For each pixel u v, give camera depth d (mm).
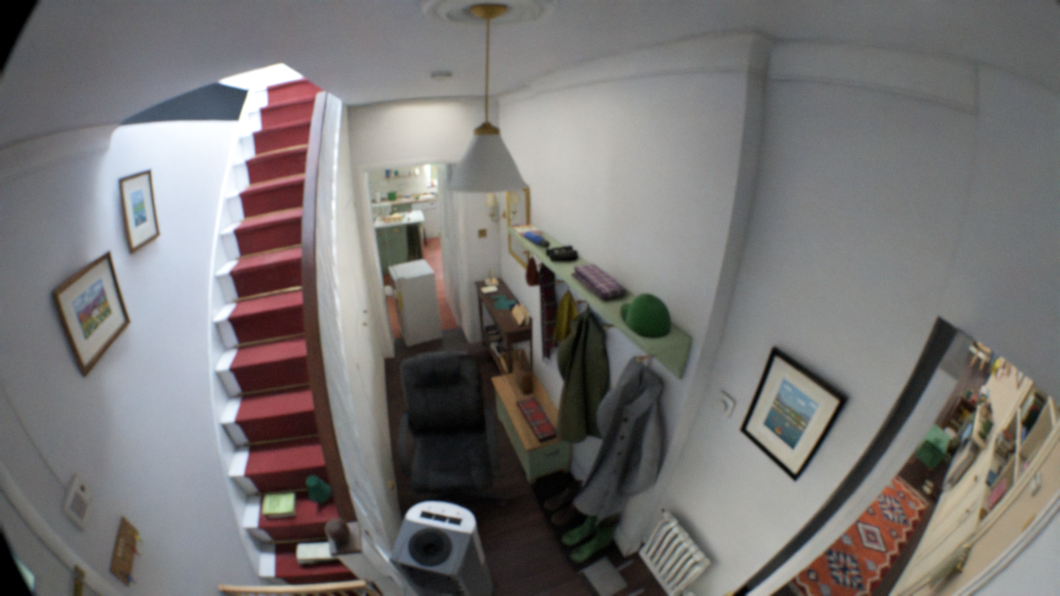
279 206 2023
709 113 977
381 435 2393
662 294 1385
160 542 594
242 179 1968
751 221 1037
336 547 907
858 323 736
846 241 740
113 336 678
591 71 1470
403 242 5845
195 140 1328
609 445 1699
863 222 681
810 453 891
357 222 3127
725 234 1038
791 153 839
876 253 661
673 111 1119
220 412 1438
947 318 434
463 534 1292
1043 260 191
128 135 696
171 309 1146
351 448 1461
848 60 553
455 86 2252
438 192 4416
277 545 1378
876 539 1621
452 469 1986
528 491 2446
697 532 1452
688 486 1505
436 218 7697
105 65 208
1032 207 200
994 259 312
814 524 1239
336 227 2000
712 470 1347
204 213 1529
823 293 834
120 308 735
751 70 792
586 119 1654
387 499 1887
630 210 1483
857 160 654
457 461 2070
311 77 1202
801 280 899
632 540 1895
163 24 248
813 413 874
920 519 1590
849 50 520
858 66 540
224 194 1769
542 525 2187
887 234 622
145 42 258
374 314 3586
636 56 1141
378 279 3452
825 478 834
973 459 1413
